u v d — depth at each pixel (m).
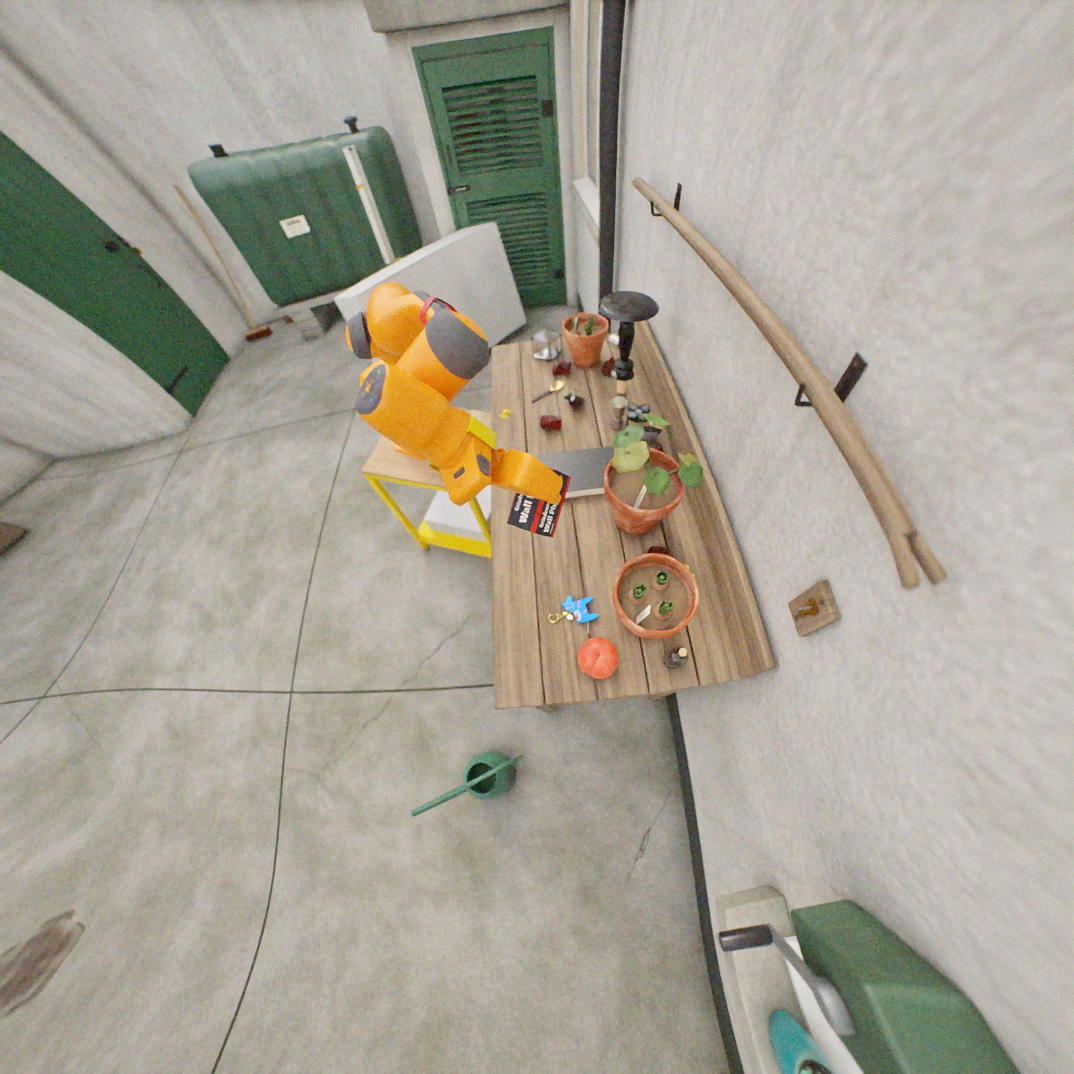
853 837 0.405
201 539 2.092
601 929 1.092
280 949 1.095
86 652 1.751
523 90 1.669
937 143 0.246
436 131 1.783
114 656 1.727
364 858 1.247
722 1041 0.926
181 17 1.902
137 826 1.313
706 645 0.777
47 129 2.059
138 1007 1.076
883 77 0.278
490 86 1.635
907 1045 0.285
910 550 0.289
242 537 2.066
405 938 1.101
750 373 0.616
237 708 1.563
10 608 1.948
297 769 1.425
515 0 1.408
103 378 2.154
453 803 1.351
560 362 1.267
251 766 1.429
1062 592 0.206
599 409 1.139
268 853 1.250
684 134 0.619
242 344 3.343
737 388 0.673
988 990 0.286
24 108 2.015
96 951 1.150
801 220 0.389
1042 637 0.216
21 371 2.080
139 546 2.121
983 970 0.284
